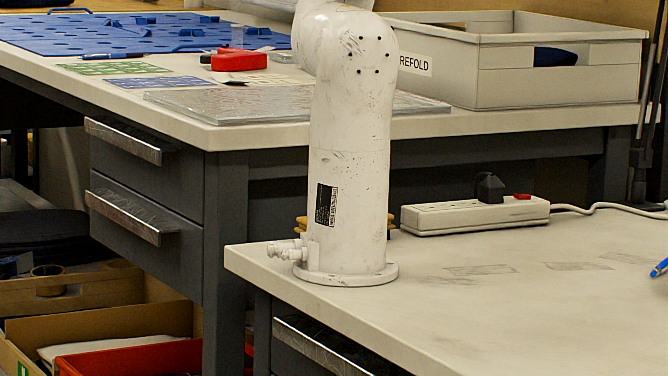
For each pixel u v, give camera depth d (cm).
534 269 184.7
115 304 355.0
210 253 203.0
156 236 210.5
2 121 351.1
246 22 333.0
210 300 204.1
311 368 179.4
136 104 214.6
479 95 215.2
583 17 243.6
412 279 178.3
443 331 158.2
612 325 162.3
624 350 153.7
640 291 176.2
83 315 320.3
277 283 179.0
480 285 176.6
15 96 351.4
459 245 195.6
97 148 238.8
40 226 416.7
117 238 233.8
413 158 214.2
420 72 226.9
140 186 223.7
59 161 486.7
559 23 244.6
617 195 232.8
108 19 314.0
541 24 248.8
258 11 352.3
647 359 151.0
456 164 218.1
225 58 248.3
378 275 175.4
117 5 364.0
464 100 217.2
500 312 165.8
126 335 326.1
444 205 203.1
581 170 250.6
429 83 225.0
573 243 198.6
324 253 175.4
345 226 174.0
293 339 175.4
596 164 232.6
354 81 170.0
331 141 172.4
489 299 170.8
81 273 349.4
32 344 316.0
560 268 185.6
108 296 353.7
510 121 216.5
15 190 485.7
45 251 396.1
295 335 174.9
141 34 295.3
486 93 215.7
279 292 178.7
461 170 223.4
